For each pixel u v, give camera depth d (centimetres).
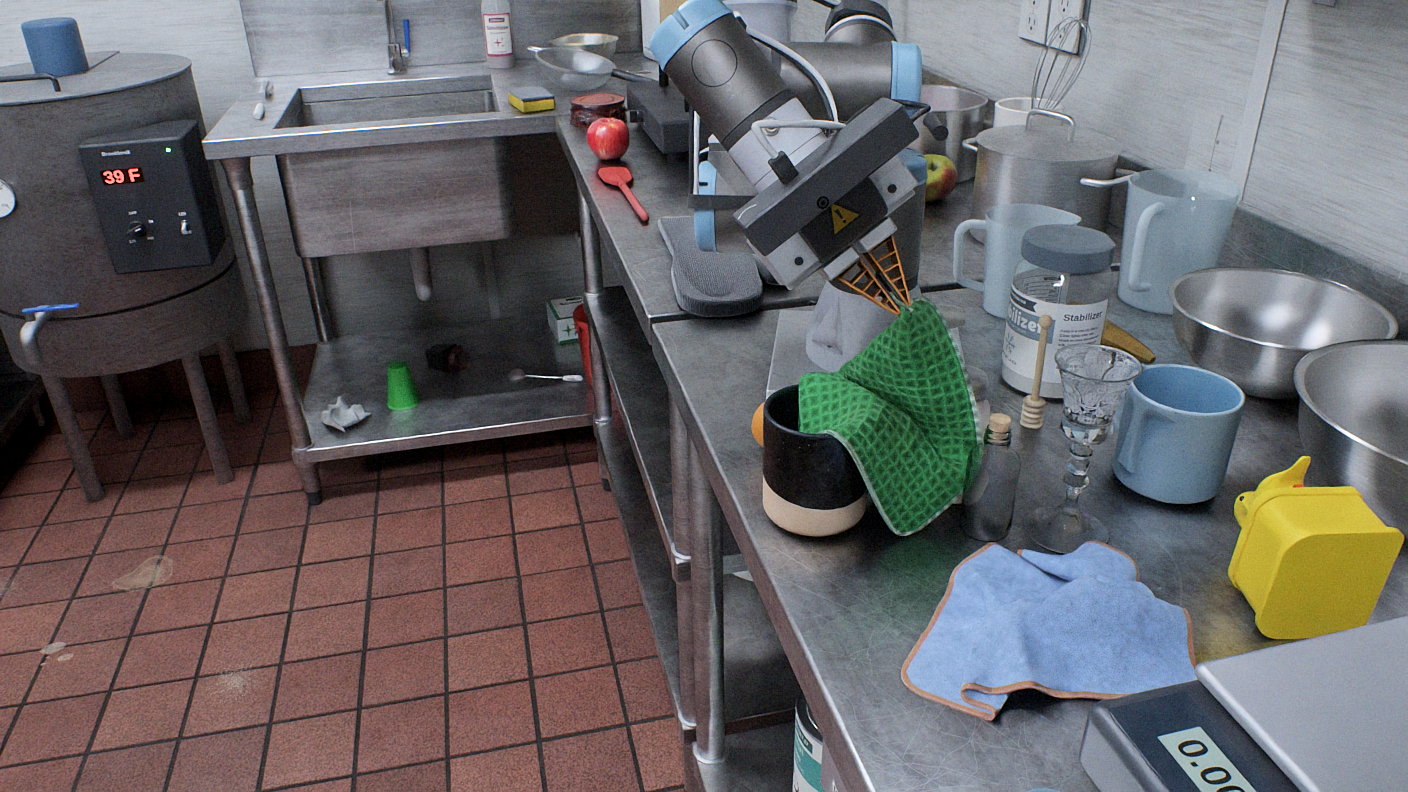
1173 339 108.3
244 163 201.3
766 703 156.1
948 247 134.4
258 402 288.0
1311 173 109.8
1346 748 48.8
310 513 238.8
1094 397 69.8
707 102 70.0
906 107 77.5
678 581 138.0
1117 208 139.8
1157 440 78.6
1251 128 117.3
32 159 197.2
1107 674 63.6
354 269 285.1
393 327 295.8
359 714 182.0
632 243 137.7
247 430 273.7
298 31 250.3
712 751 140.1
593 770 169.9
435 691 186.6
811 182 62.0
